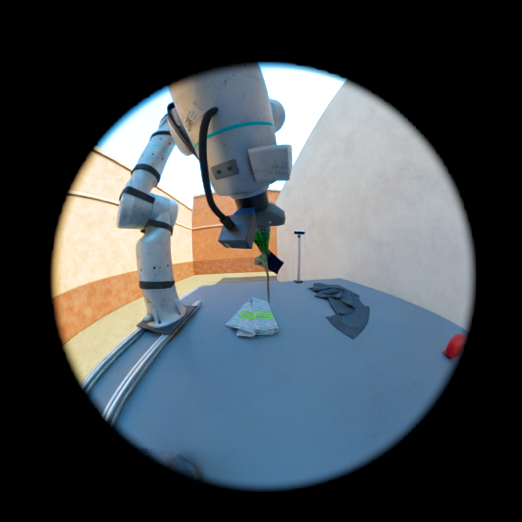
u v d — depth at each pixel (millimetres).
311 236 1533
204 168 51
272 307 427
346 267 894
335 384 107
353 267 801
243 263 6192
